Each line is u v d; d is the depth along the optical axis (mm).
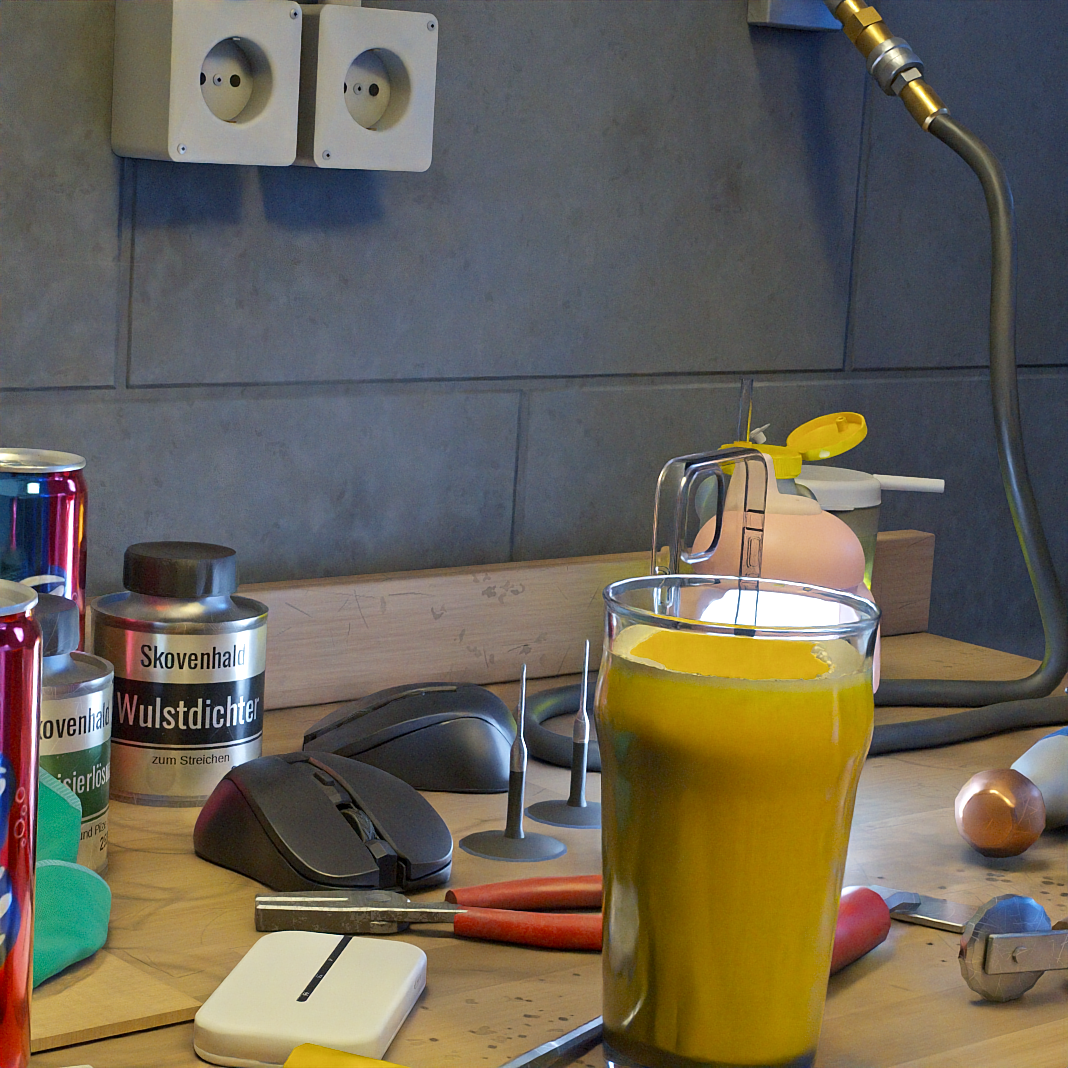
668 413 1462
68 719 941
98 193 1206
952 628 1650
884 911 927
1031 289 1647
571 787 1096
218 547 1107
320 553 1321
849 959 902
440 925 939
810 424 1276
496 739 1127
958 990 900
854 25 1416
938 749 1257
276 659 1252
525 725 1201
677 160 1436
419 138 1255
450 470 1367
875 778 1193
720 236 1466
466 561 1384
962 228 1596
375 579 1289
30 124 1178
